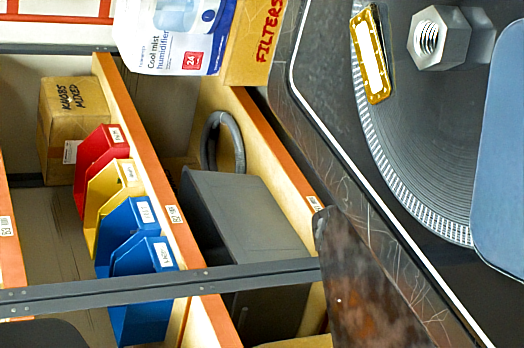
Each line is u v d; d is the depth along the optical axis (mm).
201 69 2335
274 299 2177
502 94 295
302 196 2262
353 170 494
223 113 2700
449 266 409
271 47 2321
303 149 552
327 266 1669
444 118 408
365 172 481
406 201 443
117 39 2360
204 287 1848
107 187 2327
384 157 461
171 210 2070
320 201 2261
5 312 1649
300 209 2268
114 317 2115
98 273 2249
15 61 2690
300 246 2231
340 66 503
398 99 445
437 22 384
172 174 2942
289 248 2206
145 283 1815
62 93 2551
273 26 2269
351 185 494
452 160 403
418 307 434
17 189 2947
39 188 2981
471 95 387
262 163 2499
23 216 2828
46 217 2852
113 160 2273
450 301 410
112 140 2338
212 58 2323
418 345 1377
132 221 2203
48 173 2580
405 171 442
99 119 2512
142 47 2209
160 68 2279
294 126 564
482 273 386
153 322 2026
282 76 578
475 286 391
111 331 2470
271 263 1976
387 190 460
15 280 1736
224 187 2387
